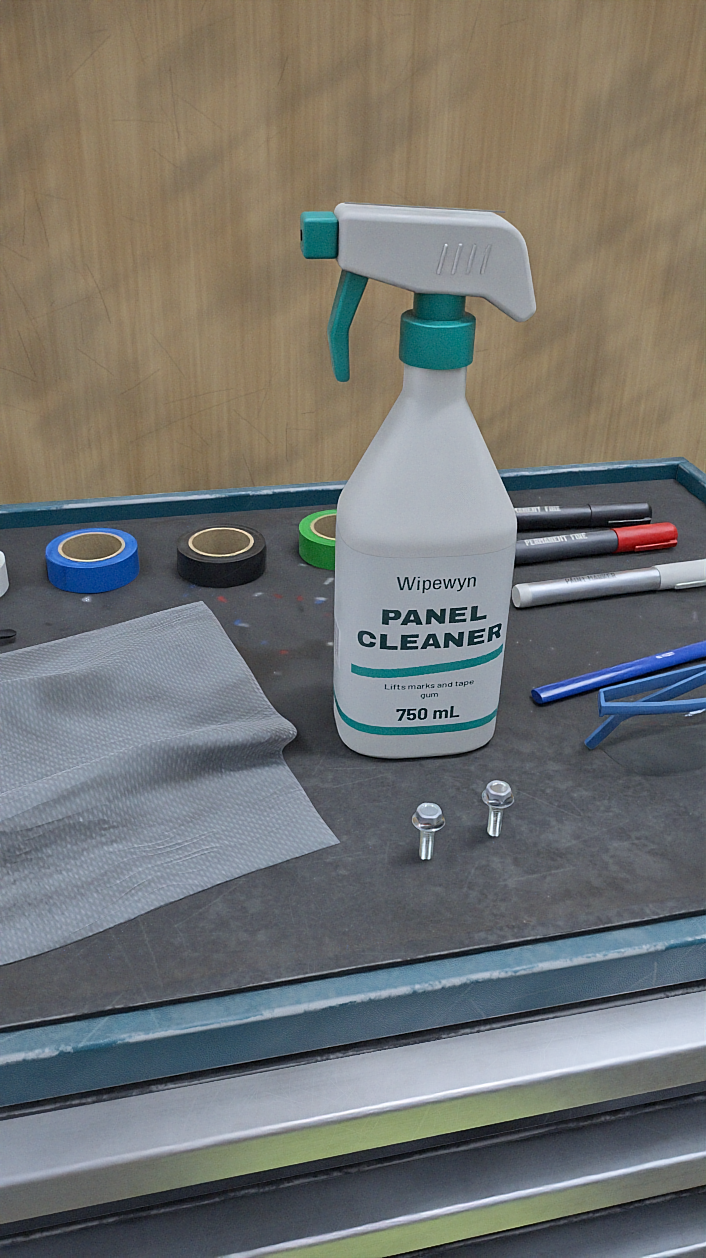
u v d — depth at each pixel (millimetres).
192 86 703
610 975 443
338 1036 423
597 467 838
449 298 441
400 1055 432
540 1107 434
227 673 599
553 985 438
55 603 663
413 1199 464
